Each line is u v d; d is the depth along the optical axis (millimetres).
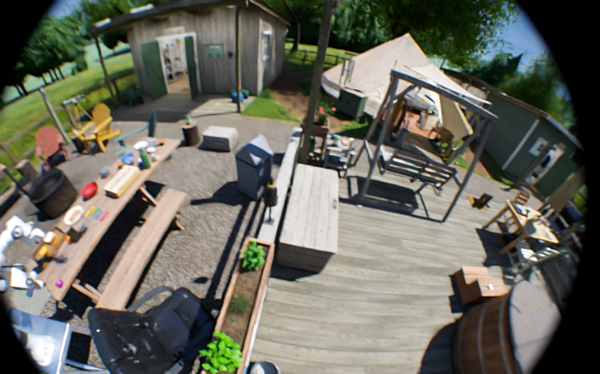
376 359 1449
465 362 1141
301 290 1964
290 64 10893
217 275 1983
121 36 31644
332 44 31870
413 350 1477
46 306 1182
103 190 1666
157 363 768
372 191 3150
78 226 1296
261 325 1674
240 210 2637
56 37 12313
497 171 4771
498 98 4939
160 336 1081
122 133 3929
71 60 18985
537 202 3880
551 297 1586
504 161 4845
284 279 2038
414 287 2006
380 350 1512
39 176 1770
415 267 2203
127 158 1972
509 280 1964
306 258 1889
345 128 4714
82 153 3288
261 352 1486
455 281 2036
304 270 2132
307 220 1911
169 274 1894
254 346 1519
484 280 1626
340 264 2209
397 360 1421
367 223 2669
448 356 1365
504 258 2280
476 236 2621
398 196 3134
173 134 3909
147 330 996
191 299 1295
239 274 985
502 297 1216
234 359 616
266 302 1842
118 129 4081
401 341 1561
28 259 1445
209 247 2205
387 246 2419
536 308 894
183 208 2555
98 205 1519
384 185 3297
